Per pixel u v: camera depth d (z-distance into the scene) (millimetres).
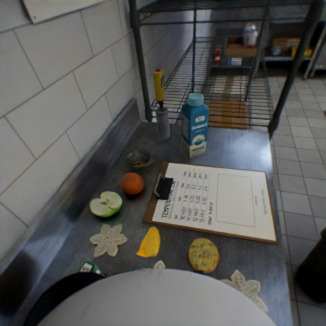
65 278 231
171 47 1183
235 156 640
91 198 563
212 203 516
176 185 567
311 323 1038
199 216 493
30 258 394
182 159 649
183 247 447
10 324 370
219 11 2604
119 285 51
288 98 2653
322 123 2217
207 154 656
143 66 737
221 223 475
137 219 506
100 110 588
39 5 352
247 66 3033
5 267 347
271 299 368
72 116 482
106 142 601
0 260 360
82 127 522
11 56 328
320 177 1696
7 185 353
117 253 449
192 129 567
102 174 605
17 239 387
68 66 447
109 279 57
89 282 259
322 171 1740
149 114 873
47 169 432
